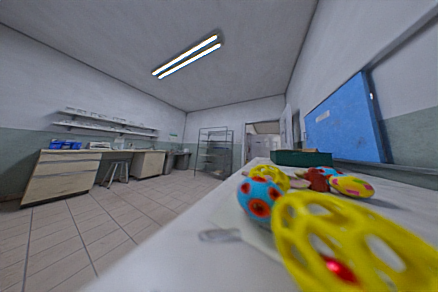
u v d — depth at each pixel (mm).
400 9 345
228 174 2499
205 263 79
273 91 2200
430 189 286
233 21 1022
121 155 2014
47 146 1347
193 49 1272
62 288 472
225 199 180
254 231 111
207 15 983
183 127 3603
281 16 969
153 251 86
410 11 322
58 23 1099
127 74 1851
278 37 1149
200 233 105
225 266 77
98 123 1762
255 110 2505
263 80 1866
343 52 595
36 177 1034
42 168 1064
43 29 1163
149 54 1428
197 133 3295
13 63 1168
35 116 1278
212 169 2652
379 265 68
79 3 935
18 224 822
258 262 81
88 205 1111
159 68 1632
